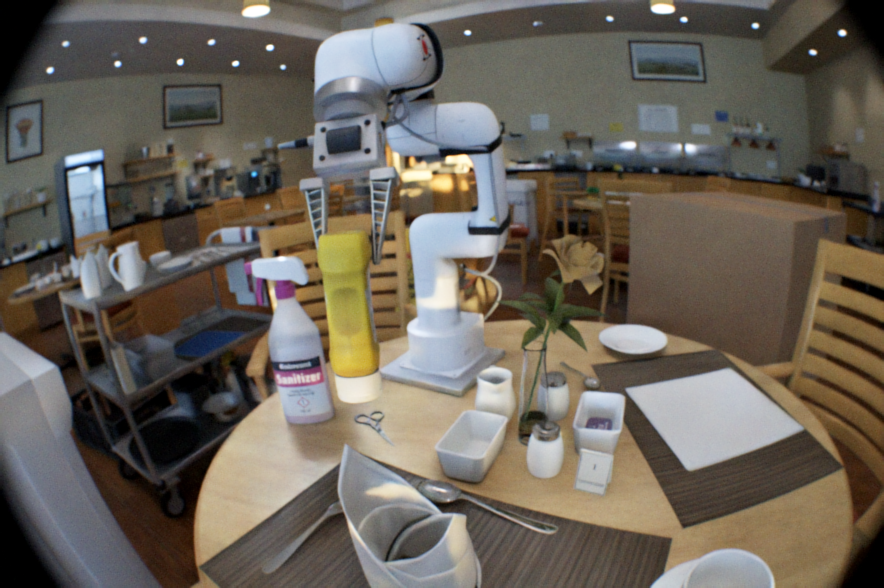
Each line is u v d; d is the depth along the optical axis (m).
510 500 0.504
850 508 0.327
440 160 13.401
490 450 0.542
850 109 3.116
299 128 8.052
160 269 1.367
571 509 0.474
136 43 3.518
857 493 0.970
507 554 0.417
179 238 5.350
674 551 0.376
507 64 6.581
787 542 0.328
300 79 7.835
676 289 1.866
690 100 5.511
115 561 0.598
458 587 0.324
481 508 0.493
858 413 0.610
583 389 0.748
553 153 6.733
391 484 0.395
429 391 0.787
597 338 0.951
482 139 0.632
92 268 1.124
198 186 5.706
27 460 0.454
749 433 0.535
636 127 6.034
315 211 0.403
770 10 3.363
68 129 3.839
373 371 0.375
